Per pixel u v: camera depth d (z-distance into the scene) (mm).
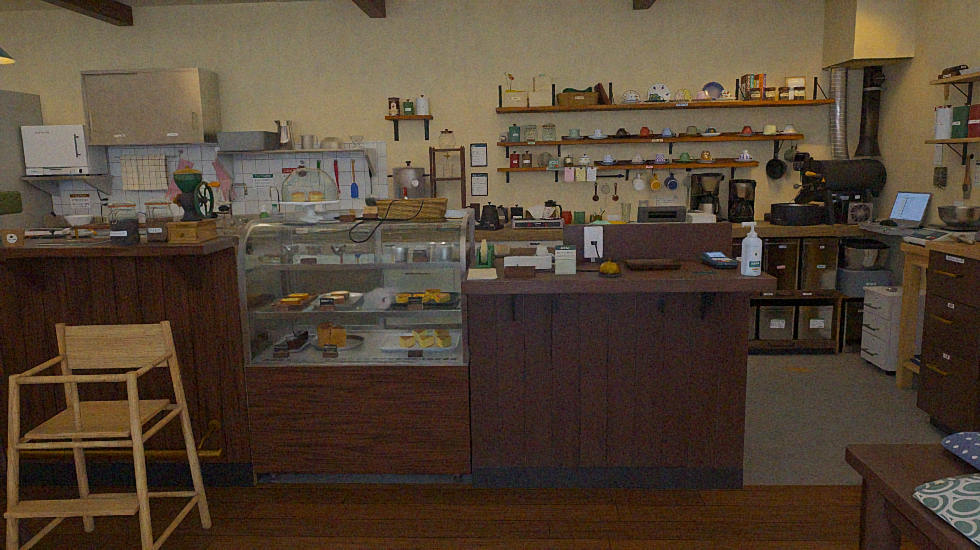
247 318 2717
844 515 2503
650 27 4691
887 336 4020
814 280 4435
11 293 2736
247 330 2715
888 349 4032
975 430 2915
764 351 4555
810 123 4738
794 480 2781
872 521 1280
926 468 1224
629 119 4796
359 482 2843
